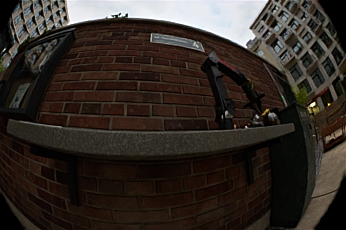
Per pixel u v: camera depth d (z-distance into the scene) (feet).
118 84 2.039
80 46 2.253
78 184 1.174
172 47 2.892
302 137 1.314
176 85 2.334
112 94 1.928
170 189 1.512
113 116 1.791
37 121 1.273
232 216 1.419
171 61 2.619
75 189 1.061
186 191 1.555
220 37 3.939
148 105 2.009
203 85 2.532
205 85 2.549
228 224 1.331
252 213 1.470
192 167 1.746
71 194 0.992
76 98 1.715
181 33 3.417
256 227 1.238
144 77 2.239
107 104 1.832
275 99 3.438
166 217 1.292
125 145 0.655
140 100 2.012
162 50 2.740
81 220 0.884
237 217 1.424
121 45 2.521
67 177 1.152
